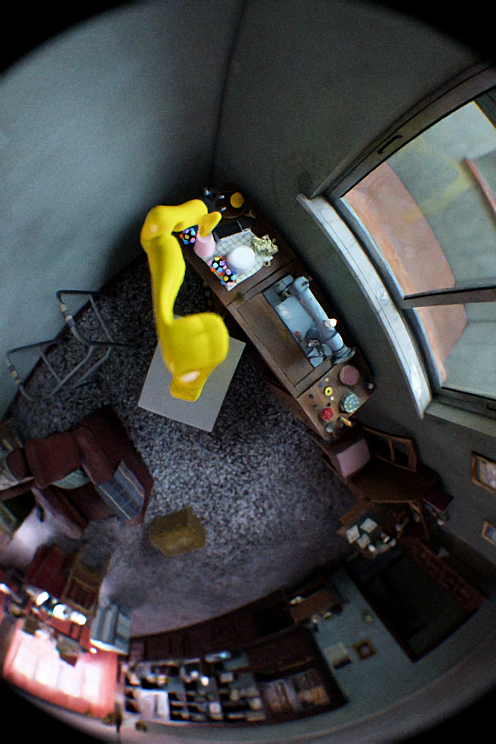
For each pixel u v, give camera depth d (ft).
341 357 3.056
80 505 4.101
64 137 0.824
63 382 2.918
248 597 7.645
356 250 2.612
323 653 4.316
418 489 3.956
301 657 4.140
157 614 6.836
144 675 3.961
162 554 6.314
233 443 6.240
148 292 5.172
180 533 5.048
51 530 5.190
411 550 6.148
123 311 5.094
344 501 7.603
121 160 1.777
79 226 2.360
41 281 2.590
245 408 6.166
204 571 6.813
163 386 3.332
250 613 7.050
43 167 0.964
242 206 3.058
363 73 0.465
